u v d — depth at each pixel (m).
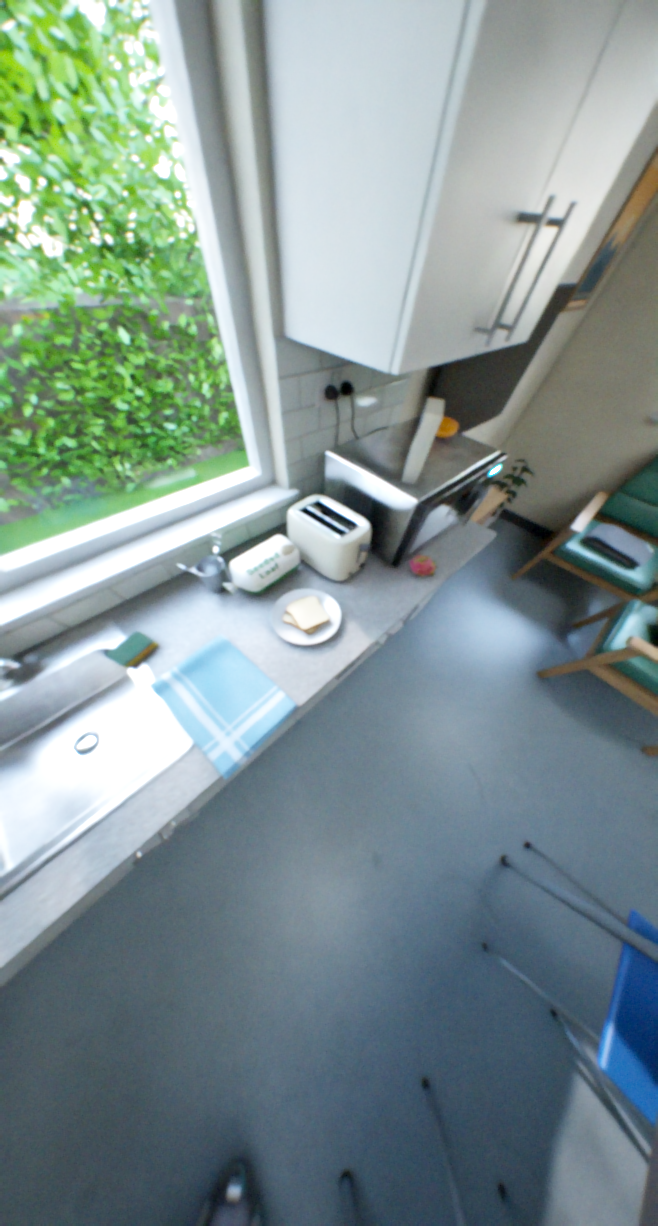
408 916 1.048
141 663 0.669
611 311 1.470
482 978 0.971
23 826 0.608
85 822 0.495
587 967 1.001
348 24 0.281
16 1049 0.836
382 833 1.186
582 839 1.216
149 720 0.747
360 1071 0.850
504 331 0.586
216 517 0.803
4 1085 0.801
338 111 0.323
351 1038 0.884
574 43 0.294
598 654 1.343
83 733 0.719
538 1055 0.887
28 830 0.605
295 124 0.356
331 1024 0.897
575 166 0.408
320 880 1.090
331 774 1.301
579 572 1.758
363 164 0.335
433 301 0.406
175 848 1.118
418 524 0.711
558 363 1.721
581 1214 0.745
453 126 0.276
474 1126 0.809
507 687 1.607
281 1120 0.796
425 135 0.290
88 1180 0.731
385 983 0.952
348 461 0.757
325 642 0.737
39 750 0.692
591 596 2.066
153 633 0.722
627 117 0.410
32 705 0.668
